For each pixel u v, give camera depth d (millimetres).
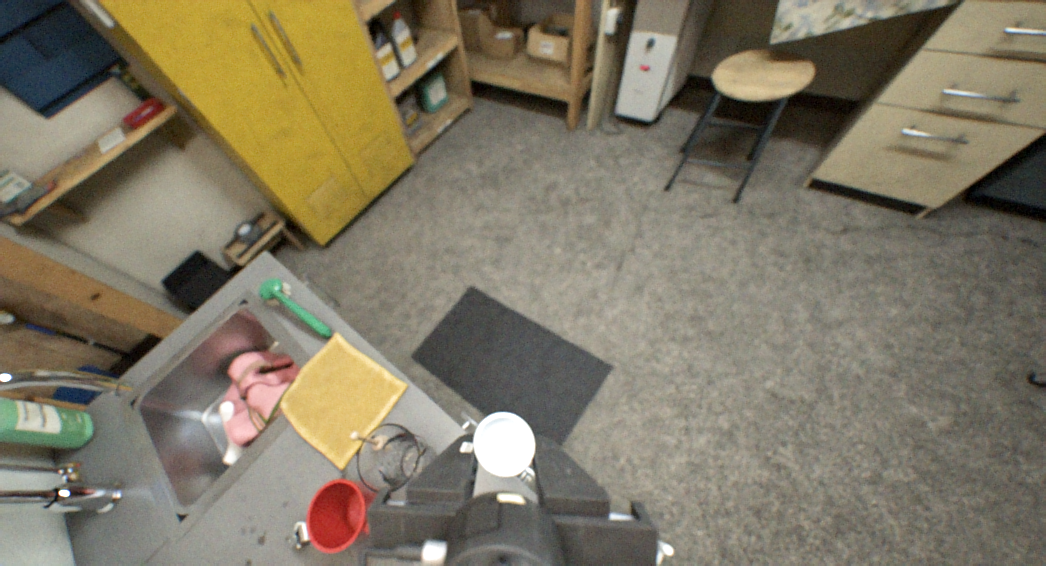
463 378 1482
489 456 252
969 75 1013
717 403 1214
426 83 2215
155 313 1666
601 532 157
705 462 1142
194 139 1659
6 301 1480
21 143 1290
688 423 1206
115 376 1785
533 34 1941
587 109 2133
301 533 456
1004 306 1148
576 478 196
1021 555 889
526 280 1647
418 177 2214
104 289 1470
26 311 1543
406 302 1757
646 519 159
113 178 1523
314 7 1385
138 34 1086
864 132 1250
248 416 680
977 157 1119
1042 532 898
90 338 1759
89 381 462
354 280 1918
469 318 1618
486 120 2329
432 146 2336
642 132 1927
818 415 1129
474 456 234
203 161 1731
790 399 1168
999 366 1078
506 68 2107
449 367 1522
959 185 1193
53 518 573
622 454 1210
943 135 1132
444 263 1820
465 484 185
